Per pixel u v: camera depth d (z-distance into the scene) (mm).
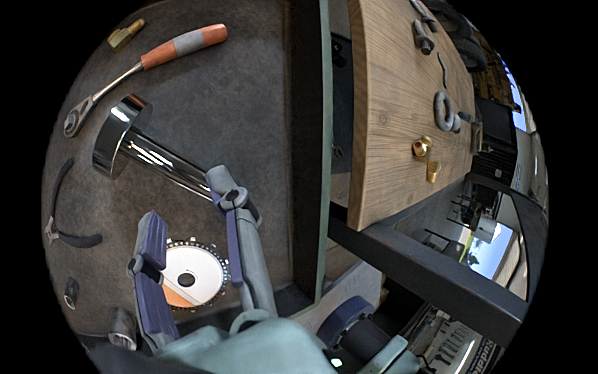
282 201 238
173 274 182
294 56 170
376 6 120
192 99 144
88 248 116
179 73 127
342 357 1735
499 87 1854
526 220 219
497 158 1826
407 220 2489
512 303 70
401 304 2042
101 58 60
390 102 177
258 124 189
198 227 189
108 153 76
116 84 88
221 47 136
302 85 174
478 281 117
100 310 130
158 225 89
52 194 65
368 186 197
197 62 131
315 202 203
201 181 137
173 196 165
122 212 137
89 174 104
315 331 397
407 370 252
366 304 409
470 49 1026
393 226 2253
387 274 198
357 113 175
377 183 205
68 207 91
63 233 87
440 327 1757
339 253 1748
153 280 63
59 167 71
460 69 345
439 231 4341
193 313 215
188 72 131
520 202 341
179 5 84
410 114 207
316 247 220
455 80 313
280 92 188
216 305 233
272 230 244
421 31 150
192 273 196
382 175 207
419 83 203
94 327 119
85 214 109
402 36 157
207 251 200
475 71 1524
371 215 219
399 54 163
